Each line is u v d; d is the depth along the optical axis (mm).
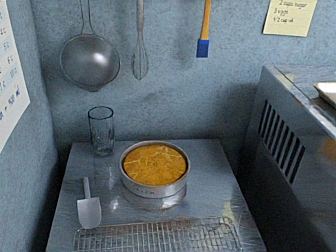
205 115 1101
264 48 987
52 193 1021
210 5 890
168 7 878
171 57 963
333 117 672
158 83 1007
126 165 895
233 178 941
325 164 633
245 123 1145
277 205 843
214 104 1080
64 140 1081
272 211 874
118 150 1023
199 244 735
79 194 847
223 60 992
